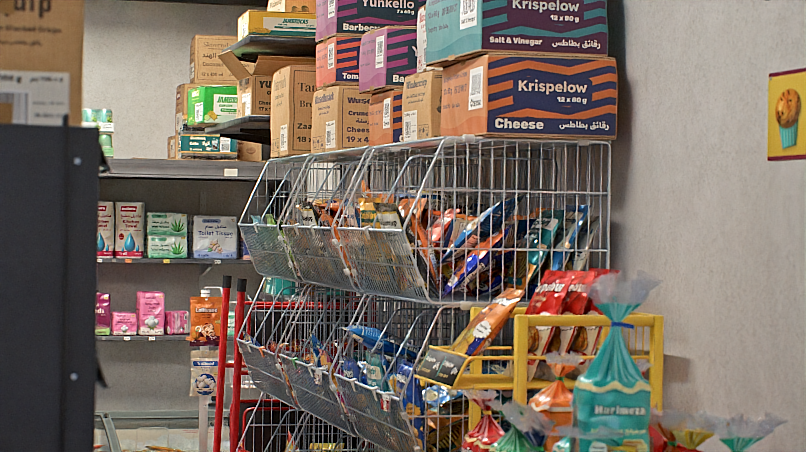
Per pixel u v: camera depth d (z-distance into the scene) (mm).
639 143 4450
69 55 2550
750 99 3859
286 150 6083
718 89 4014
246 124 6651
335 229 5122
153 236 8349
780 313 3709
